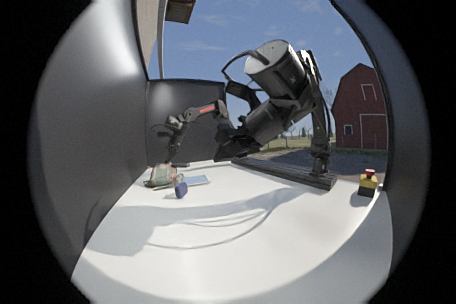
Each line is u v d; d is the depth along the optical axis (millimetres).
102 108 216
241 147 149
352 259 52
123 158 406
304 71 93
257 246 160
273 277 90
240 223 233
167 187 458
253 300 59
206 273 108
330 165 3377
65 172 63
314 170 374
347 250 74
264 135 166
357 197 192
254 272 106
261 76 96
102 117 224
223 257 141
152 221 222
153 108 878
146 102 824
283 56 73
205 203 333
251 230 206
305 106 120
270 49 87
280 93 112
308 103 117
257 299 60
